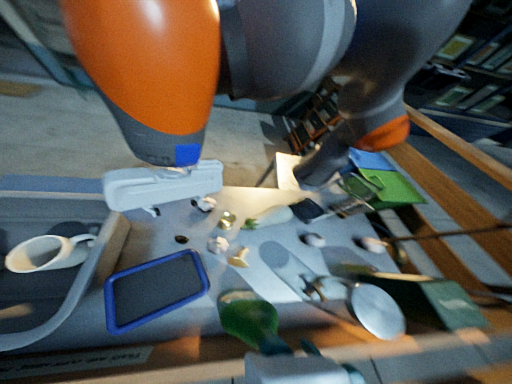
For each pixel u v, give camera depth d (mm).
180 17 102
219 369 223
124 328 249
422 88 1621
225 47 187
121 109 139
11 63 2369
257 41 167
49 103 1929
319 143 1529
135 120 145
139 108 135
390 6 196
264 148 2086
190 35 111
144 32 100
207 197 500
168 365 221
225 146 1974
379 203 985
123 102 133
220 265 383
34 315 228
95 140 1669
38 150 1468
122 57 106
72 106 1967
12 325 202
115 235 322
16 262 261
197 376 215
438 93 1639
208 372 219
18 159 1374
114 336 282
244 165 1811
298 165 830
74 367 219
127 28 96
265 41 164
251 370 130
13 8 1521
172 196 260
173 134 162
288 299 362
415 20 193
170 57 113
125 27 96
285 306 353
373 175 1043
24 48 2776
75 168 1413
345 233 502
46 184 439
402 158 1211
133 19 94
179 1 98
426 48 219
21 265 264
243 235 441
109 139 1713
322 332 308
